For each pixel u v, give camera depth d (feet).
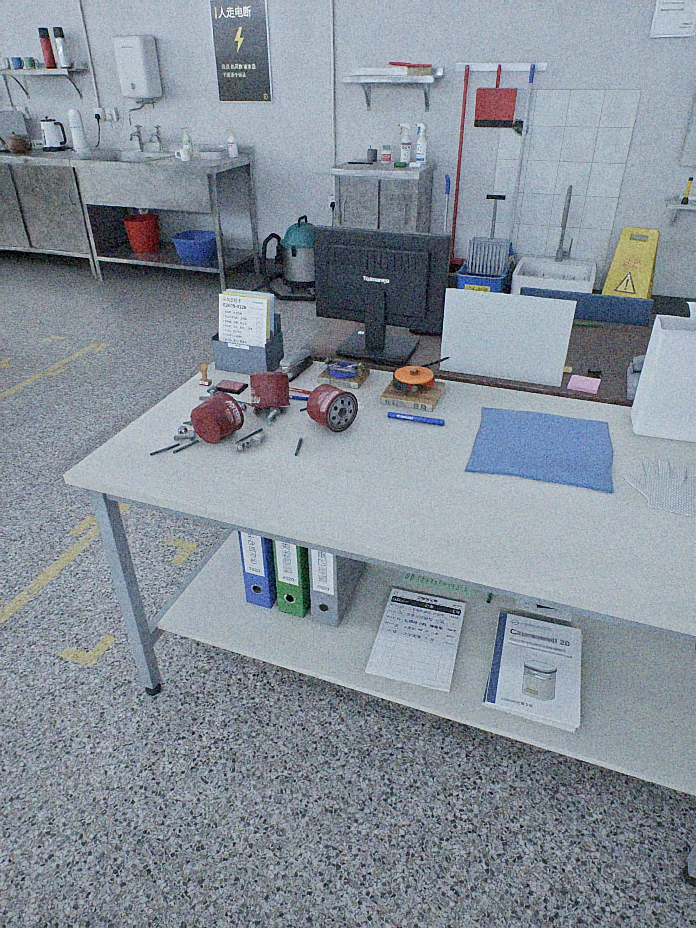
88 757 5.401
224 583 6.118
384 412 5.292
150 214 16.981
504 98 13.044
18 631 6.600
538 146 13.461
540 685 4.997
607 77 12.461
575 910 4.396
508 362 5.833
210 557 6.527
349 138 14.763
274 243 16.776
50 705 5.840
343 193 14.001
